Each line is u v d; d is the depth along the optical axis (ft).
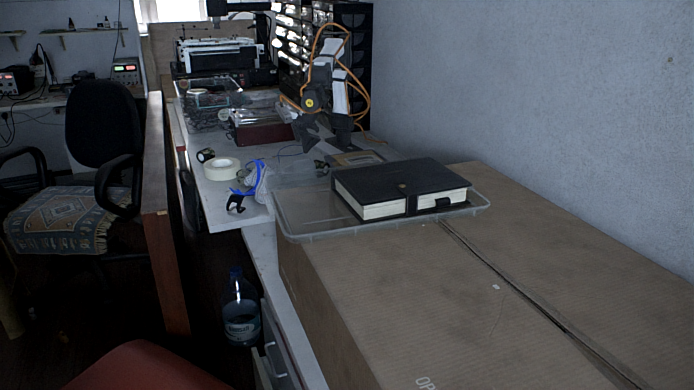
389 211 3.004
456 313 2.192
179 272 4.598
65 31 9.530
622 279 2.436
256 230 4.379
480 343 2.011
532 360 1.917
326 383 2.740
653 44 2.819
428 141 5.501
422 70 5.365
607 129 3.231
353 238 2.818
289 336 3.098
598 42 3.180
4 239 8.669
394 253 2.688
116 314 6.787
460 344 2.009
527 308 2.221
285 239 3.231
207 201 4.783
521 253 2.669
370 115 6.900
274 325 4.453
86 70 10.151
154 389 3.603
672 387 1.764
